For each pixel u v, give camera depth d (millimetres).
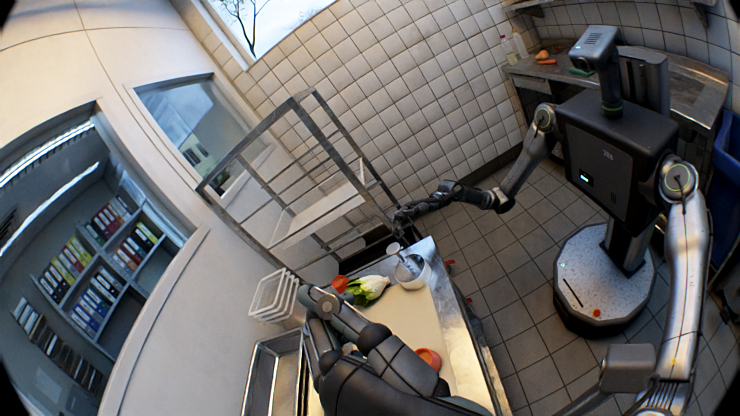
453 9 1381
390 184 2100
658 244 709
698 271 115
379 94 1705
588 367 644
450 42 1516
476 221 1844
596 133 419
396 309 690
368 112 1770
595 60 296
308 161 1940
